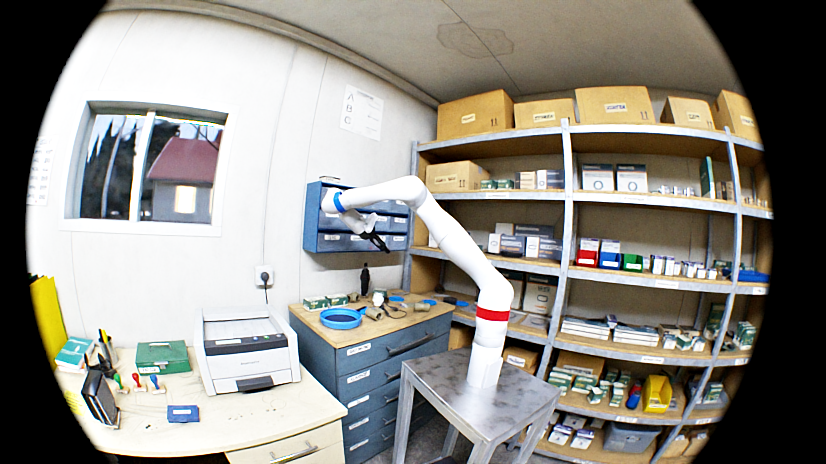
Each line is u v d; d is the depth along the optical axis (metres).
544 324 1.148
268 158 1.020
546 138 1.172
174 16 0.469
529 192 1.118
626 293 1.035
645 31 0.443
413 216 1.668
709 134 0.378
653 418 0.468
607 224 1.157
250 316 0.853
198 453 0.287
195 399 0.471
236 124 0.882
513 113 1.341
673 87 0.656
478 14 0.828
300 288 1.188
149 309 0.628
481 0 0.728
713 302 0.486
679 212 0.784
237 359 0.600
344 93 1.274
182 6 0.456
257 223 1.012
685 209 0.693
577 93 0.943
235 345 0.598
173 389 0.459
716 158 0.486
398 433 0.767
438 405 0.580
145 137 0.610
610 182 1.067
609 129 0.805
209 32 0.651
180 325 0.735
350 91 1.298
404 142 1.656
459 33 1.002
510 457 0.950
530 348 1.246
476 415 0.491
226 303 0.908
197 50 0.643
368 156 1.446
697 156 0.615
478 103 1.360
